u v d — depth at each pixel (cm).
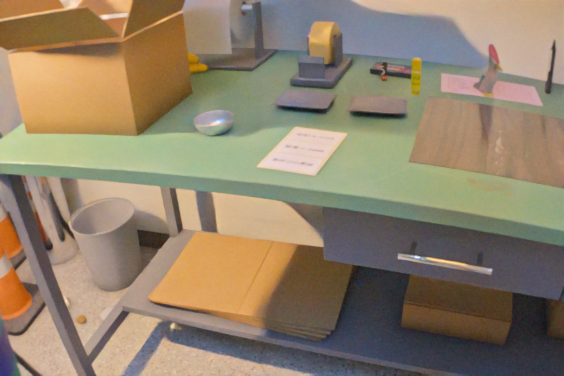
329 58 119.5
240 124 102.7
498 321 139.7
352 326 153.3
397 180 83.6
